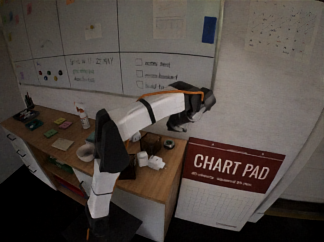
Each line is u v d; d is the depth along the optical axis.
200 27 0.536
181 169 0.922
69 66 0.849
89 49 0.742
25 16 0.748
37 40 0.826
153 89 0.750
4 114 1.146
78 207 1.157
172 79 0.692
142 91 0.776
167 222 0.817
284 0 0.381
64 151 0.721
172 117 0.529
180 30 0.566
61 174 0.955
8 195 1.094
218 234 1.008
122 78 0.774
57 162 0.987
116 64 0.741
